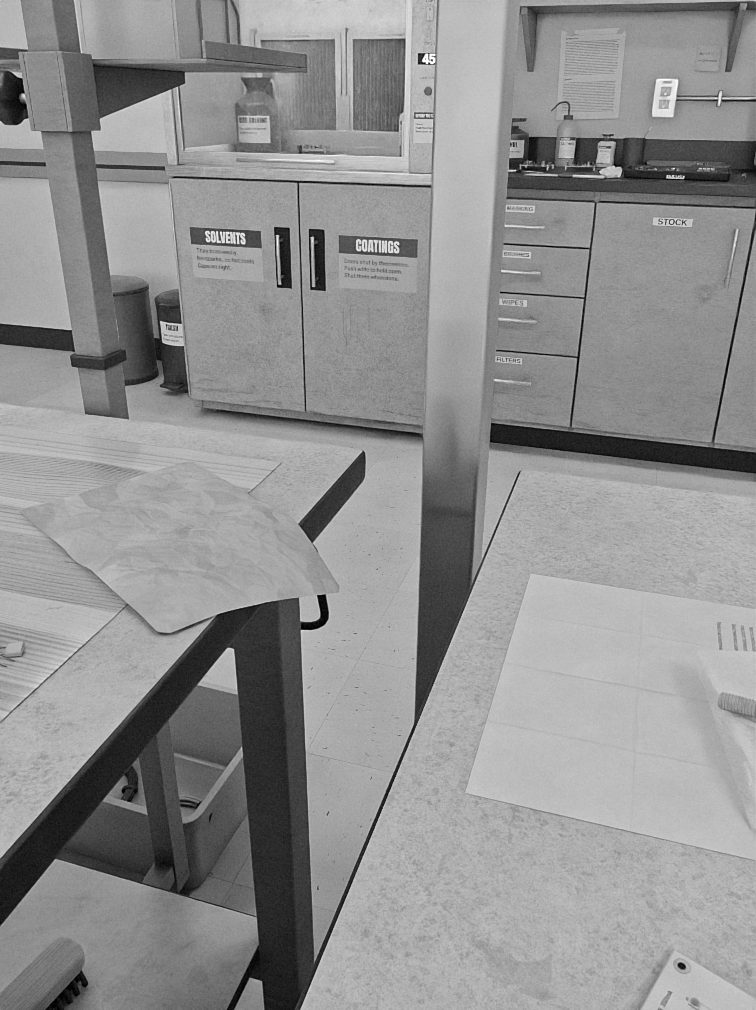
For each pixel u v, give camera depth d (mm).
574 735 423
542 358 2729
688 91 2846
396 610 2006
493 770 400
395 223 2669
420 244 2673
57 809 382
